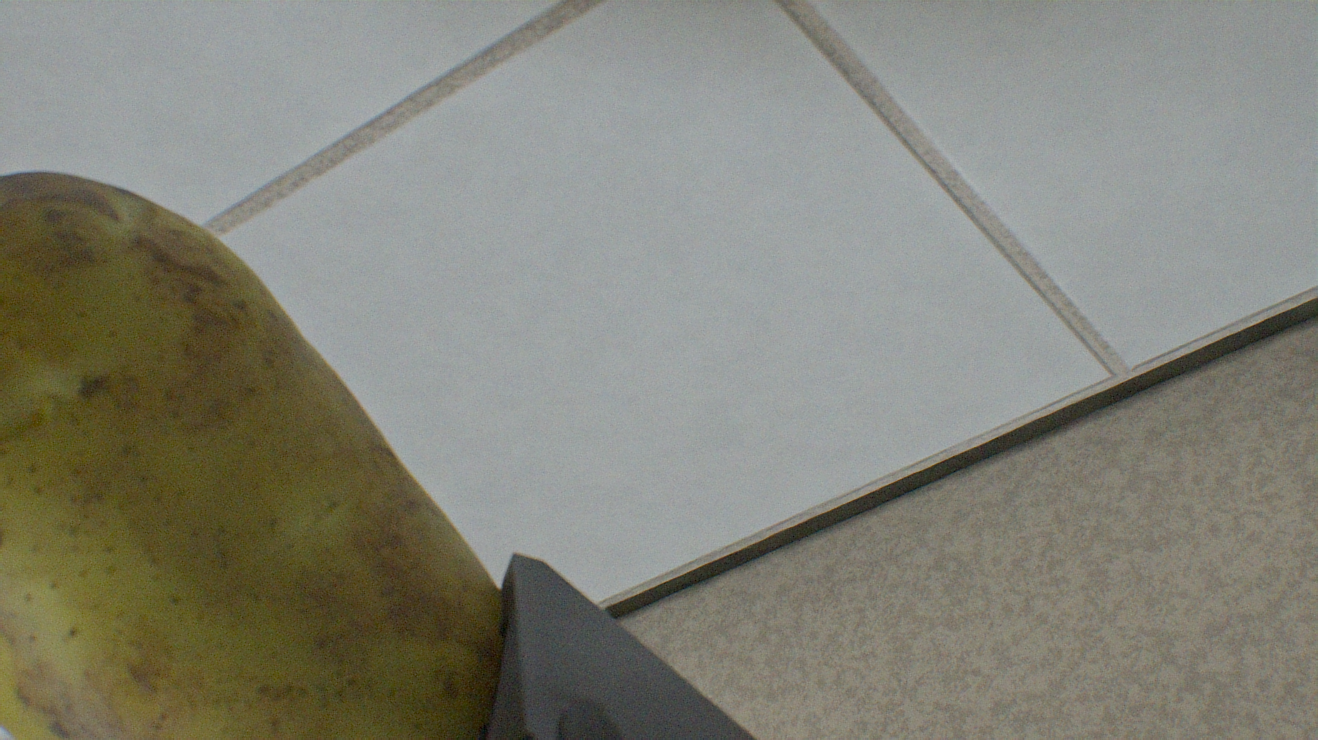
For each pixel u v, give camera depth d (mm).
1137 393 367
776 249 326
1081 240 331
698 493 388
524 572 217
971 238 328
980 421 375
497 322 336
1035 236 329
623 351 346
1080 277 340
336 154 297
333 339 336
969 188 317
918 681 364
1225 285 345
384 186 304
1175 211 327
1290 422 342
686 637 406
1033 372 363
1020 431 396
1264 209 328
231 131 291
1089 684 341
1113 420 366
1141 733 330
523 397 355
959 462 404
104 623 193
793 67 290
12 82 279
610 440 370
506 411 359
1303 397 343
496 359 345
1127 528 352
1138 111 305
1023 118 304
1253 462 343
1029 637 354
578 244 320
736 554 427
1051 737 340
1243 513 339
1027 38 289
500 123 295
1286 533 332
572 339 342
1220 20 290
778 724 380
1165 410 360
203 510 198
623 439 370
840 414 369
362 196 306
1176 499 349
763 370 355
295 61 280
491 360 345
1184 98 303
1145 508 352
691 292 334
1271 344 353
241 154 295
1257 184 322
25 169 294
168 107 286
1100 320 351
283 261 317
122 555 194
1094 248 333
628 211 314
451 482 377
